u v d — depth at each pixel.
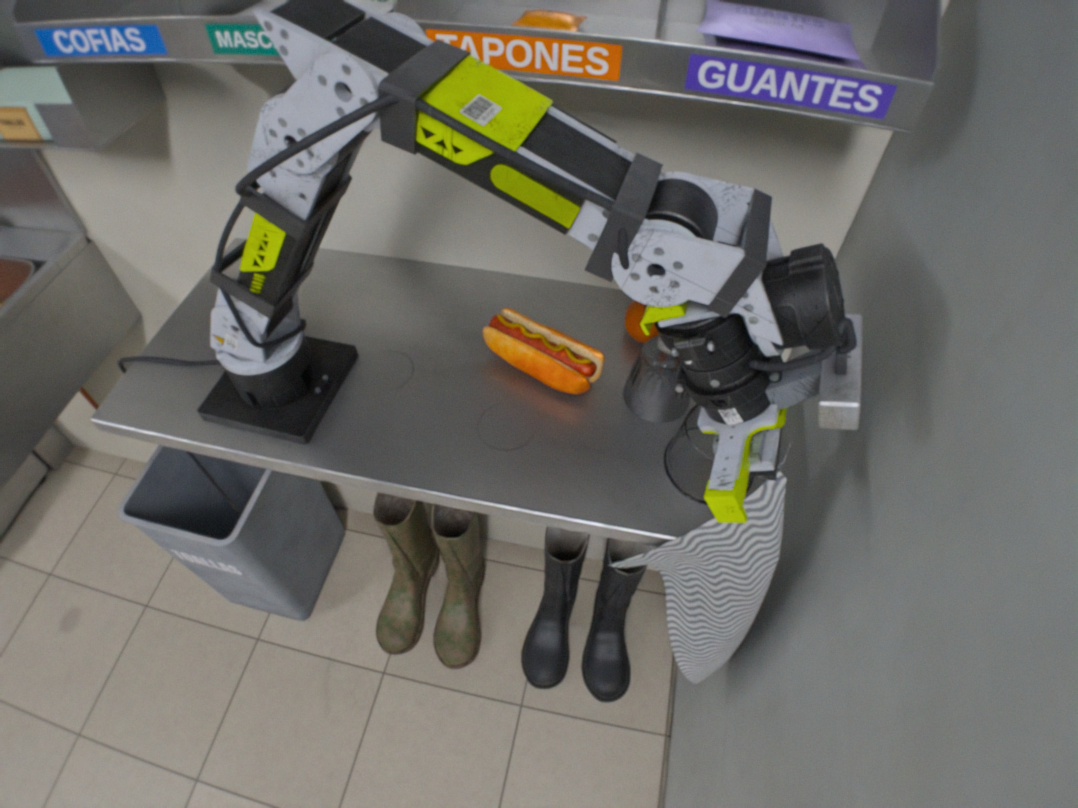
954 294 0.414
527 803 1.177
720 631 0.664
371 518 1.579
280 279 0.480
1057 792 0.234
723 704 0.834
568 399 0.688
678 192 0.350
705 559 0.604
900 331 0.495
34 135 0.629
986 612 0.319
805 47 0.423
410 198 0.758
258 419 0.644
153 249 0.931
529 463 0.634
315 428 0.653
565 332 0.754
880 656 0.430
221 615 1.404
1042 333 0.310
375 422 0.664
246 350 0.588
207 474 0.949
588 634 1.378
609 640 1.317
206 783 1.174
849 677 0.473
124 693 1.277
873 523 0.487
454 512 1.321
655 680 1.335
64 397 0.937
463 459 0.636
